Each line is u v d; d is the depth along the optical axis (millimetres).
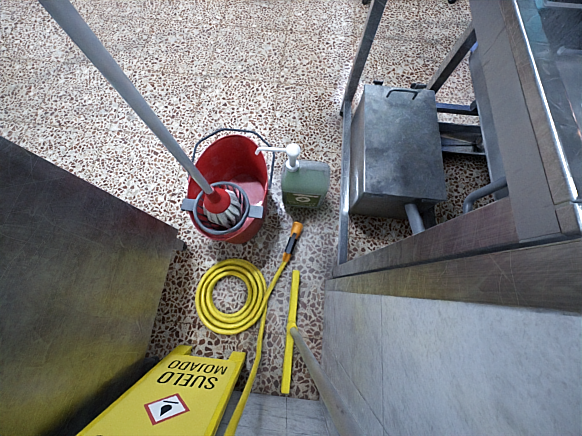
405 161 819
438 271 236
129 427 476
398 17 1438
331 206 1042
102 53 251
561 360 127
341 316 620
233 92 1241
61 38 1355
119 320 590
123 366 624
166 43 1350
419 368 253
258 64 1305
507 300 159
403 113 885
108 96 1224
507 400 154
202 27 1394
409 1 1487
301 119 1189
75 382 480
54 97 1219
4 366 353
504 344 160
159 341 866
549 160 162
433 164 816
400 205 861
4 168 328
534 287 143
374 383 366
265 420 662
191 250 974
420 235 319
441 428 211
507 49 207
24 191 355
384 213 961
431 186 789
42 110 1192
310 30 1395
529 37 190
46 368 417
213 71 1286
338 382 582
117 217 548
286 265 958
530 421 139
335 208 1039
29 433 400
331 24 1413
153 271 717
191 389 614
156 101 1217
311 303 913
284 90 1248
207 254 969
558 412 125
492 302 171
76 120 1175
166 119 1182
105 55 255
